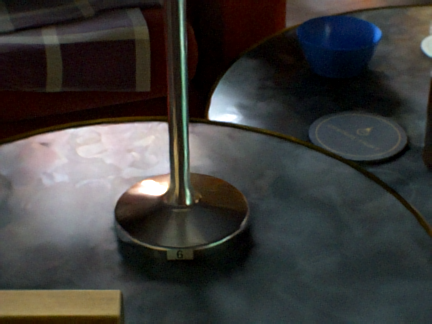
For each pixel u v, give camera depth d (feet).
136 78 3.535
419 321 1.708
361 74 3.276
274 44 3.505
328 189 2.100
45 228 1.982
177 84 1.804
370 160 2.755
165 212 1.932
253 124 2.971
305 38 3.327
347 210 2.027
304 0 7.723
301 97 3.128
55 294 1.618
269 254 1.895
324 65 3.201
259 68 3.326
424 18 3.718
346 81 3.229
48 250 1.914
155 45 3.608
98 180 2.145
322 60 3.188
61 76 3.427
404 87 3.186
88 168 2.191
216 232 1.894
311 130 2.911
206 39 4.016
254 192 2.094
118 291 1.624
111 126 2.365
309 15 7.439
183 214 1.925
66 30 3.524
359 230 1.962
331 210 2.028
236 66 3.342
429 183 2.658
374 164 2.752
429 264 1.856
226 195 2.003
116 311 1.578
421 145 2.845
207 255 1.879
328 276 1.830
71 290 1.629
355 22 3.361
